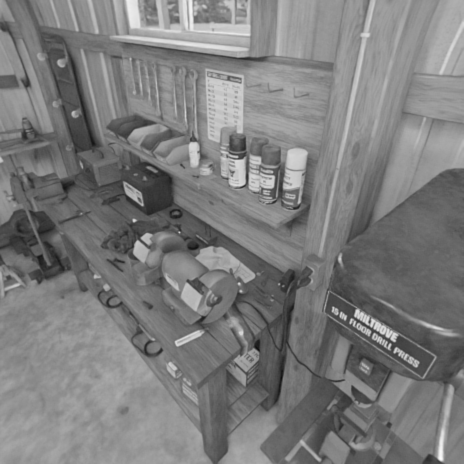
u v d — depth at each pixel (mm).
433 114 783
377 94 728
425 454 1305
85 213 1836
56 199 1942
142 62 1598
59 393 1905
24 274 2752
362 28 697
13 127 2747
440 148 834
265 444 820
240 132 1277
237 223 1535
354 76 744
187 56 1335
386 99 737
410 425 1301
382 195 1002
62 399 1876
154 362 1848
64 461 1633
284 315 1030
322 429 849
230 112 1275
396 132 899
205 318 1073
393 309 397
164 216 1818
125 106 1949
